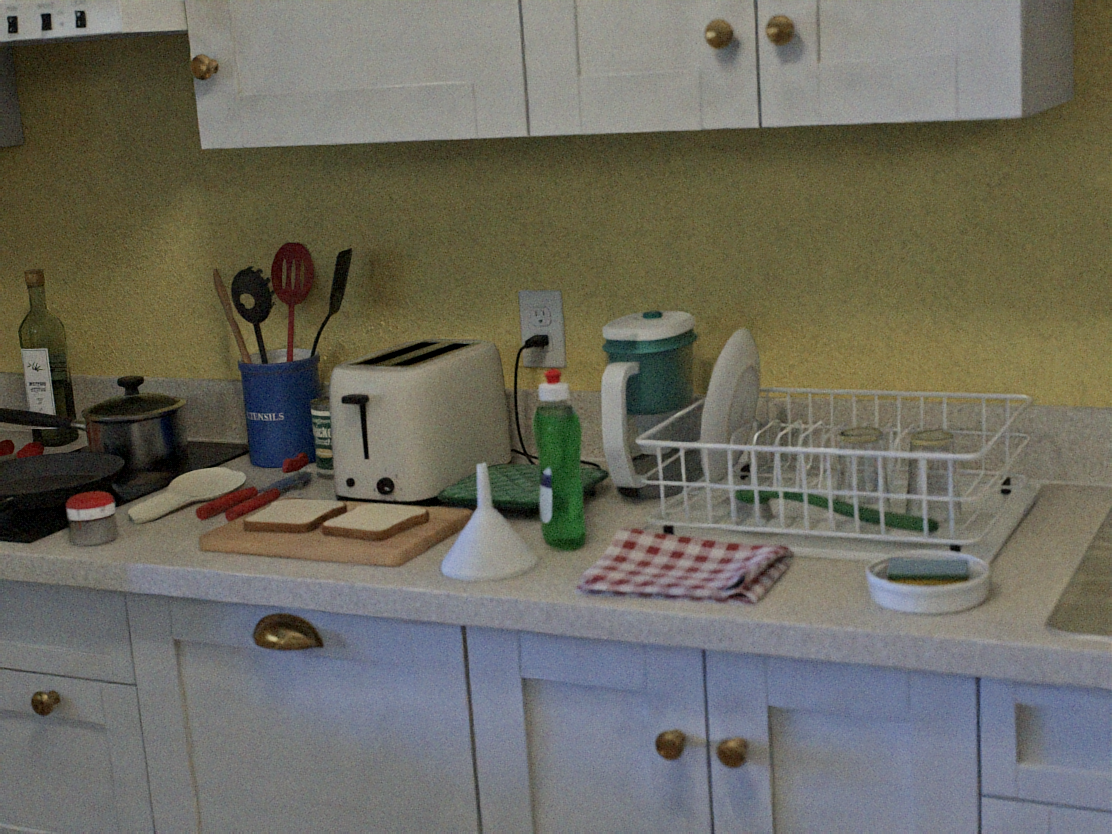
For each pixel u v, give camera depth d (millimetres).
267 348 2783
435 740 2090
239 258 2767
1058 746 1763
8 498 2425
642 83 2064
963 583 1801
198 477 2532
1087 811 1757
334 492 2464
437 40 2177
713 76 2024
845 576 1946
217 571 2128
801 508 2215
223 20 2297
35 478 2621
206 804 2284
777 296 2391
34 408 2869
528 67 2123
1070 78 2137
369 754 2148
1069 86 2133
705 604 1885
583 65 2099
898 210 2292
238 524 2263
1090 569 1906
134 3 2233
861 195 2309
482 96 2158
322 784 2191
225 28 2299
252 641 2178
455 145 2554
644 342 2257
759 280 2398
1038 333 2249
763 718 1894
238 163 2727
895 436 2344
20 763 2421
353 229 2663
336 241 2681
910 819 1854
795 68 1980
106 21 2222
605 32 2078
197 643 2228
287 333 2760
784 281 2382
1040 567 1932
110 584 2208
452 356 2387
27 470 2628
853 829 1886
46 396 2857
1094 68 2146
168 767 2288
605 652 1962
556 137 2481
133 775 2321
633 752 1985
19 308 2990
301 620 2134
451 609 1990
